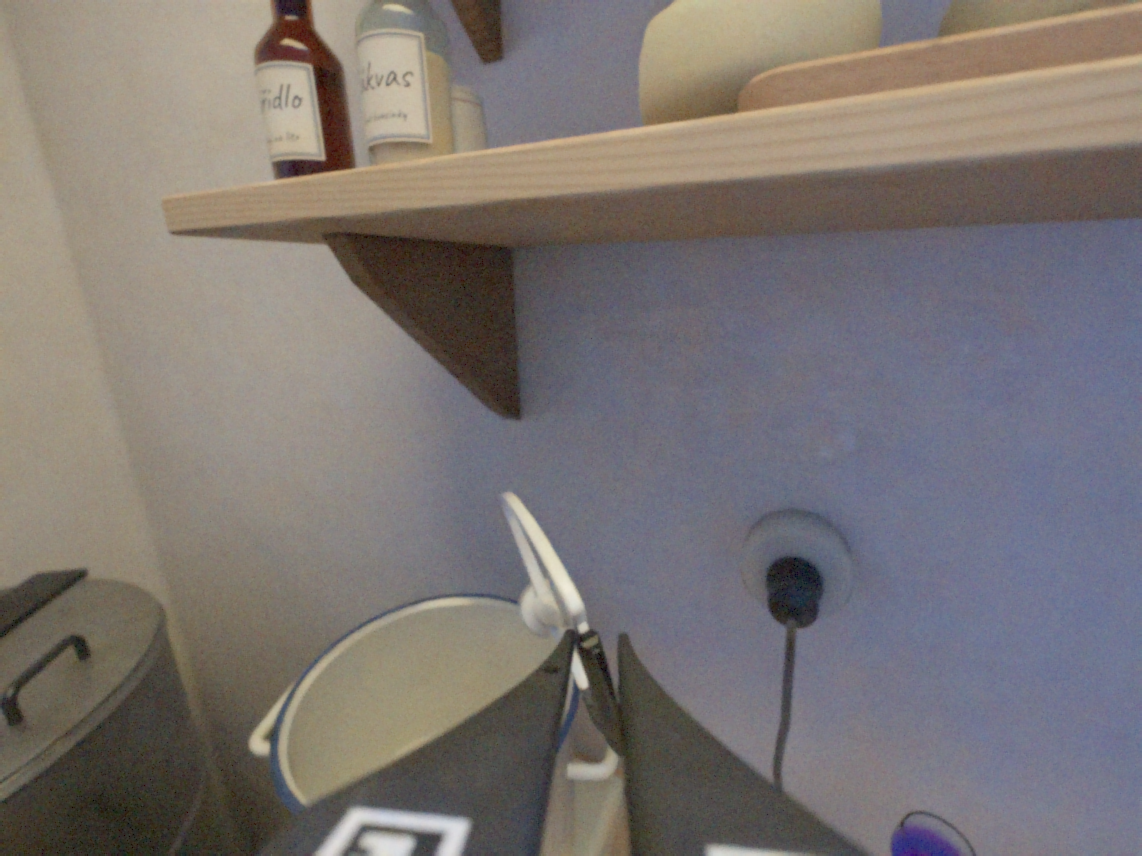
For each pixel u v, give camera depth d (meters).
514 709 0.112
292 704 0.375
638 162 0.172
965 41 0.144
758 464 0.416
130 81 0.626
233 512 0.794
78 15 0.635
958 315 0.333
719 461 0.430
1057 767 0.380
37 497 0.802
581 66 0.393
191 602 0.946
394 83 0.241
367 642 0.455
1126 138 0.122
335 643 0.431
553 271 0.449
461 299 0.397
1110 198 0.202
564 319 0.457
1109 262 0.295
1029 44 0.139
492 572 0.583
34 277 0.773
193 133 0.602
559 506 0.516
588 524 0.506
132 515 0.920
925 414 0.356
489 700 0.524
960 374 0.341
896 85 0.153
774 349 0.387
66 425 0.825
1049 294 0.311
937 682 0.401
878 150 0.143
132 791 0.492
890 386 0.360
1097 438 0.319
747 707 0.483
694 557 0.465
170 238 0.676
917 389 0.354
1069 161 0.132
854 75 0.156
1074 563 0.342
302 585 0.765
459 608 0.493
